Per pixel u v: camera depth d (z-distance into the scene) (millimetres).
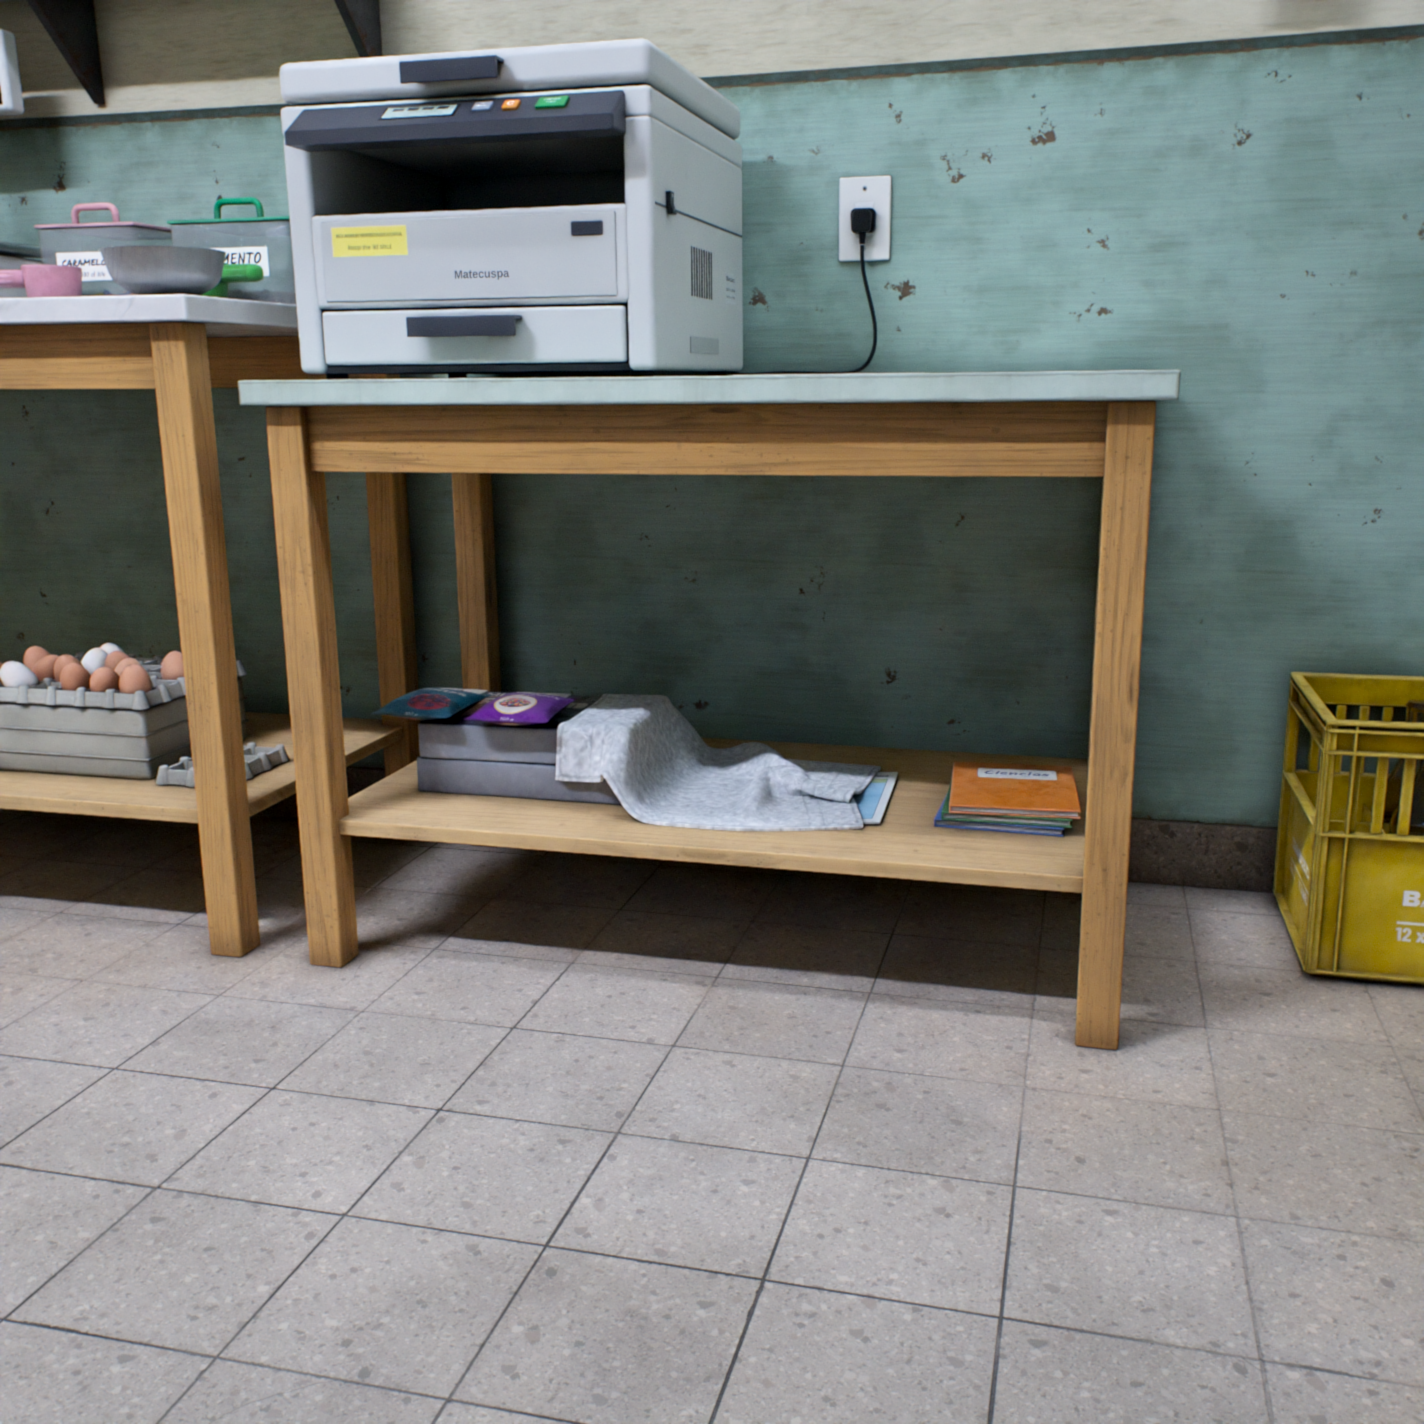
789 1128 1465
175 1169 1404
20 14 2333
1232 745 2089
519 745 1921
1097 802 1568
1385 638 2003
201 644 1822
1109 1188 1353
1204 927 1988
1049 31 1945
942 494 2117
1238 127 1911
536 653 2346
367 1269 1242
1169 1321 1164
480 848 2355
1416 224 1882
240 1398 1088
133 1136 1466
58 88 2345
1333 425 1960
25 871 2270
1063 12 1936
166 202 2339
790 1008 1743
